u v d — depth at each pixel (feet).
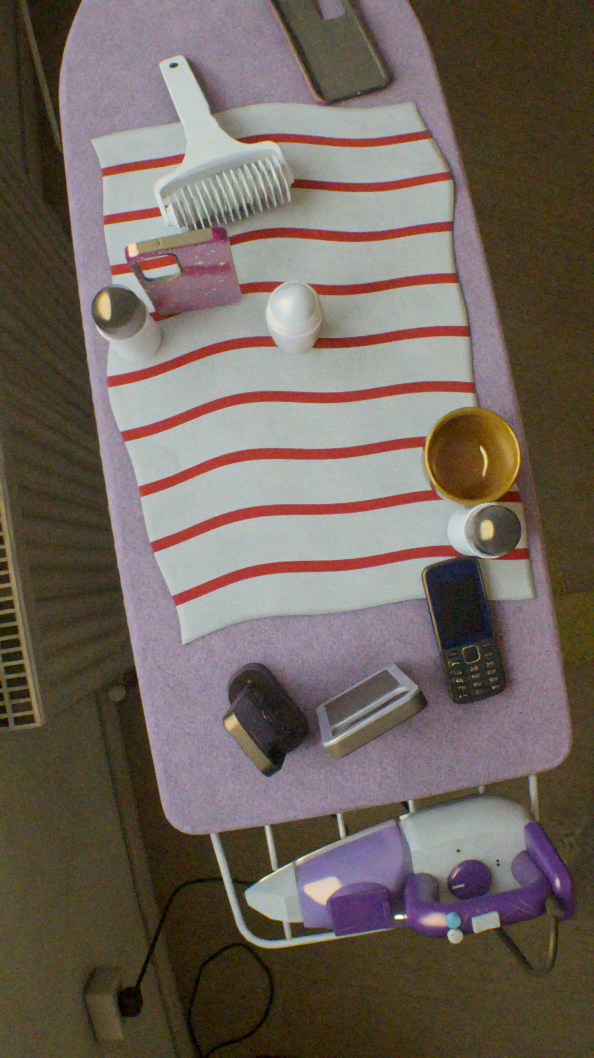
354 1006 5.122
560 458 5.250
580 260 5.298
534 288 5.291
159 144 2.388
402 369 2.363
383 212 2.380
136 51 2.406
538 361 5.273
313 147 2.388
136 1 2.413
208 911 5.150
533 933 5.138
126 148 2.387
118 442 2.360
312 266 2.374
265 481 2.350
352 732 1.821
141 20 2.410
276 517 2.345
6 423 2.966
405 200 2.378
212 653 2.338
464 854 2.176
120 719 5.196
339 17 2.385
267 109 2.391
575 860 5.156
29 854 3.215
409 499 2.350
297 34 2.386
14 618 2.857
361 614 2.341
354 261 2.375
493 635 2.290
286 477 2.352
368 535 2.346
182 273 2.036
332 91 2.388
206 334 2.367
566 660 5.113
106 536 4.441
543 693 2.332
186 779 2.325
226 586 2.340
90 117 2.397
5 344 3.132
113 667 4.064
